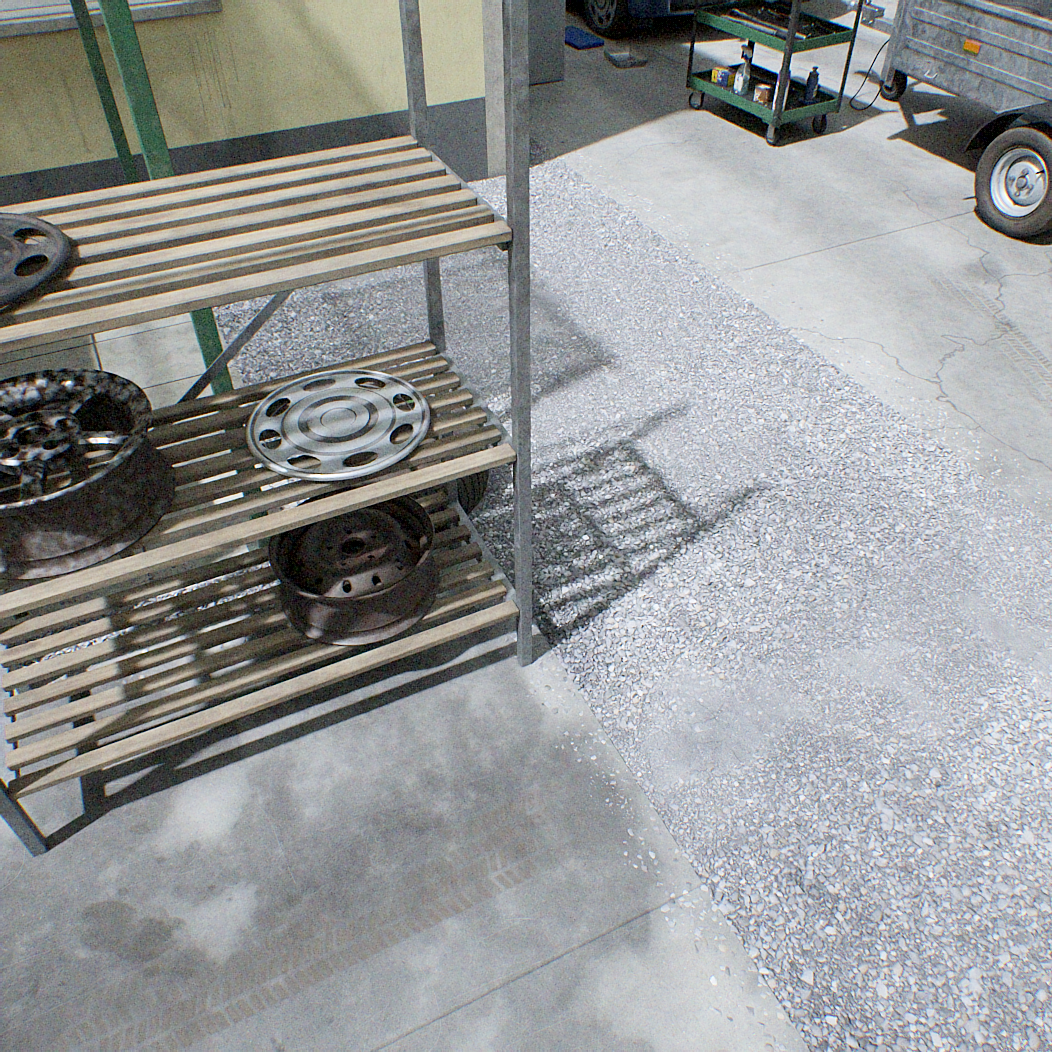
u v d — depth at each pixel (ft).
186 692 6.551
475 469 5.976
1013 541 8.677
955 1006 5.654
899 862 6.312
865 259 12.954
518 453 6.038
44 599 5.128
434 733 7.125
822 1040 5.495
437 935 5.970
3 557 5.173
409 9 5.486
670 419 10.160
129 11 5.561
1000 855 6.339
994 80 13.480
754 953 5.863
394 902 6.134
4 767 6.187
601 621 8.004
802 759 6.943
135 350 11.314
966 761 6.937
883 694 7.387
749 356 11.113
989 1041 5.477
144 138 6.027
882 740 7.054
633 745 7.035
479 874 6.275
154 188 5.436
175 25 11.890
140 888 6.219
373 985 5.742
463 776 6.841
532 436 9.973
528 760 6.939
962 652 7.686
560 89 18.547
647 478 9.415
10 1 10.990
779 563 8.517
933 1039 5.487
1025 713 7.219
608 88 18.571
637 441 9.894
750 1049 5.456
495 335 11.533
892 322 11.668
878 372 10.821
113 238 5.036
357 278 12.653
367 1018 5.600
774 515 8.966
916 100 17.895
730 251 13.169
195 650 6.879
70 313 4.339
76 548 5.230
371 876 6.270
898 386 10.602
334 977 5.780
